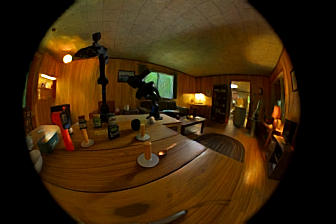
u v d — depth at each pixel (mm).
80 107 1754
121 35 1091
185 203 84
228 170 144
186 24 826
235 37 642
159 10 552
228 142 1441
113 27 774
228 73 2567
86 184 76
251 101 1887
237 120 2605
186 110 3075
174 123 843
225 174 134
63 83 1174
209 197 84
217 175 142
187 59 2327
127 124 552
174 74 3454
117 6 314
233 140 1480
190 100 4441
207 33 916
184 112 3072
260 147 782
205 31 879
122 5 328
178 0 318
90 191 65
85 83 1734
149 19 757
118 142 310
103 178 120
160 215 59
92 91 1935
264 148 616
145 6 448
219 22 509
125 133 407
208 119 3774
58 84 1023
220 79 3105
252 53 708
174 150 290
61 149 120
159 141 357
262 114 1417
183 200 92
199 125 2836
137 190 116
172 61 2638
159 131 472
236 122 2660
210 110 3695
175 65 3002
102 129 410
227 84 2830
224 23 472
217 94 3344
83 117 349
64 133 135
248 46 615
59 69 868
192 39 1249
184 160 230
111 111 2115
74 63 1275
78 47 833
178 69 3450
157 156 252
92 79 1853
